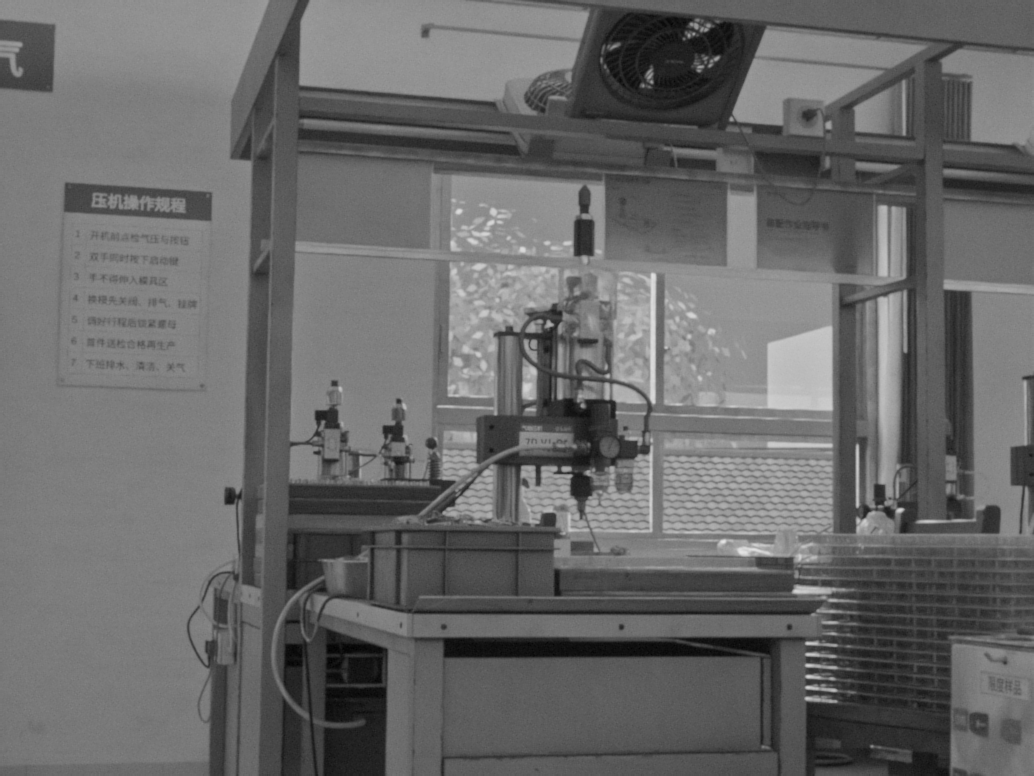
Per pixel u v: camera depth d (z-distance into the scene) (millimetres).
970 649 1994
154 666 5776
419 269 6133
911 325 6517
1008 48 3336
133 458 5815
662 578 2436
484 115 3553
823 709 2494
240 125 4119
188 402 5879
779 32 6585
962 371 6562
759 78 6547
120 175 5883
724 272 3914
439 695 2284
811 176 4814
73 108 5861
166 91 5949
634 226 3870
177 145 5943
